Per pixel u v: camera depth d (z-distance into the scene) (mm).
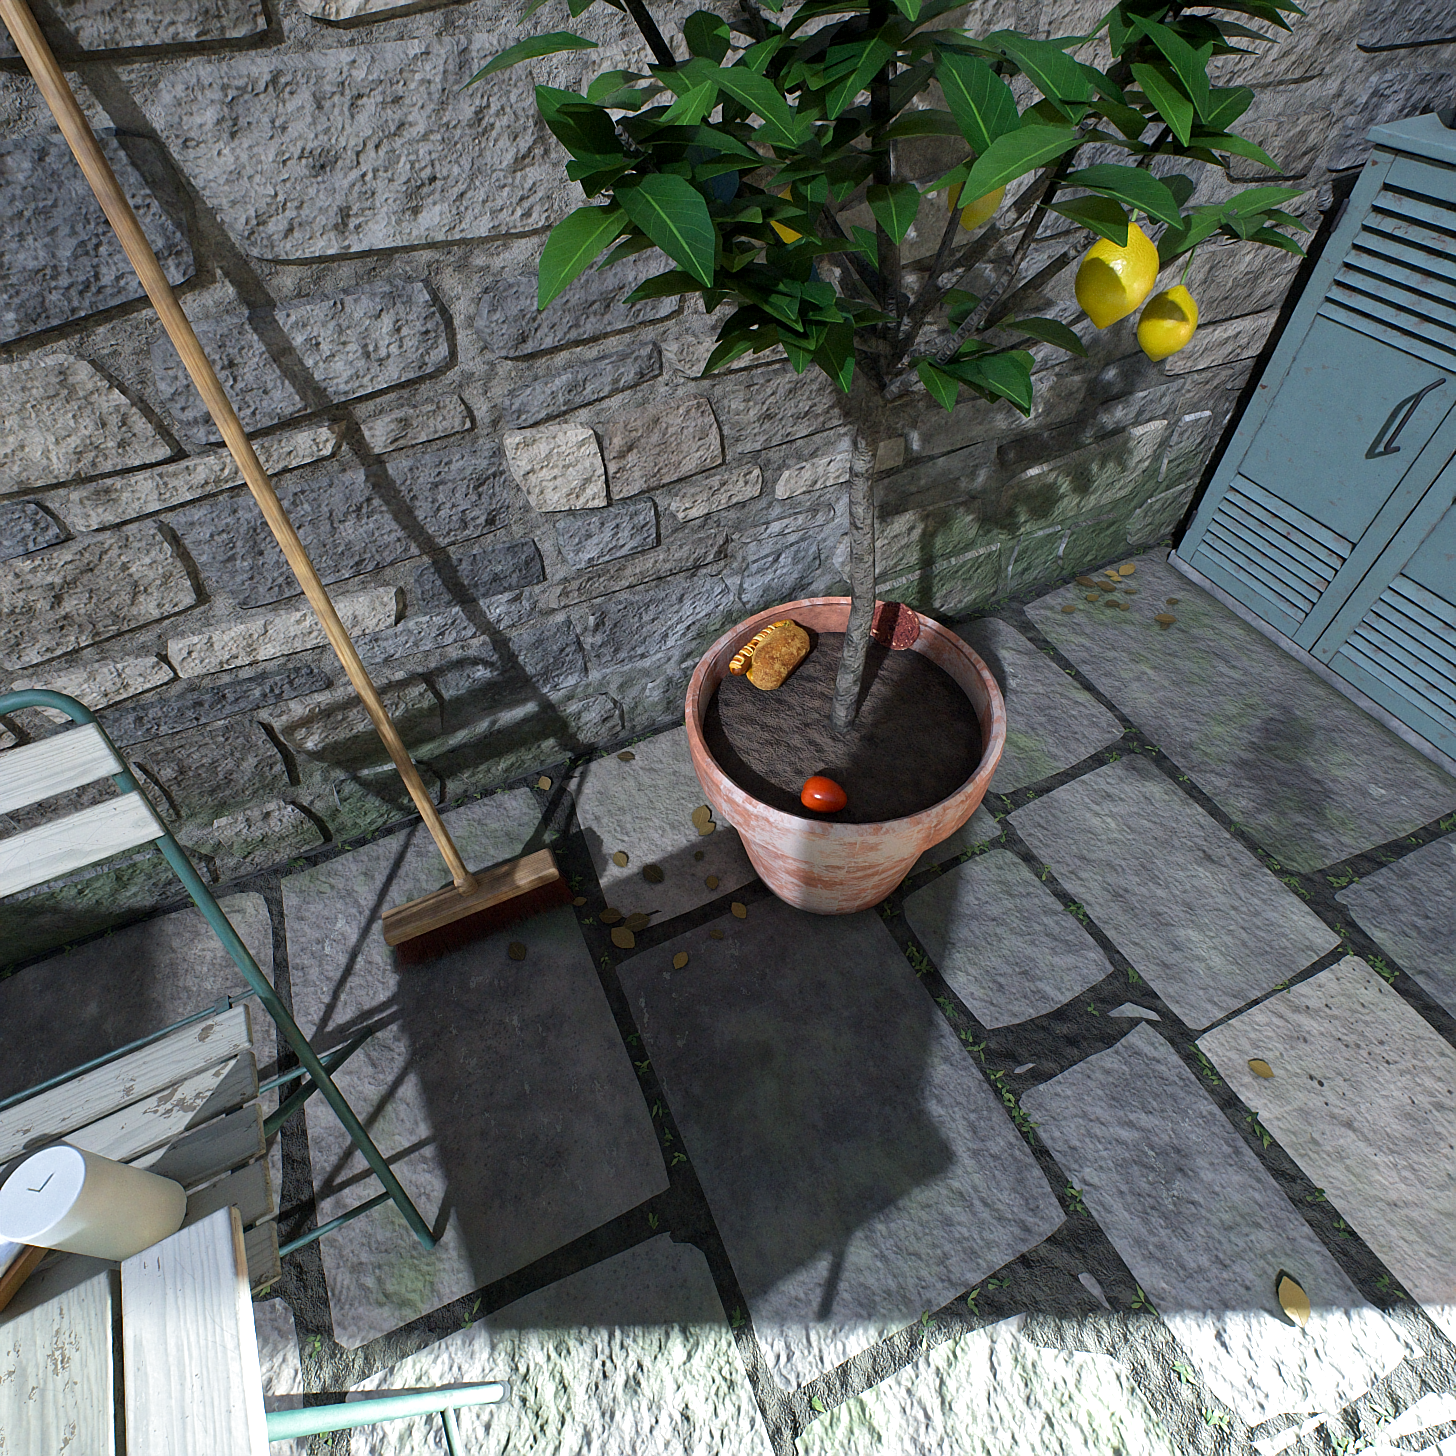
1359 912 1417
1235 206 748
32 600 1039
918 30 1011
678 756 1712
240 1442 476
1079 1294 1082
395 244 937
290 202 870
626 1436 1009
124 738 1234
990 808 1592
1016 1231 1132
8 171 766
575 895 1508
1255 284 1575
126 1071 879
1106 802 1589
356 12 791
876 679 1340
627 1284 1112
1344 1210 1131
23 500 968
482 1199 1187
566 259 458
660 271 1085
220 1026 907
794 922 1451
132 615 1109
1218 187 1391
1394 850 1493
